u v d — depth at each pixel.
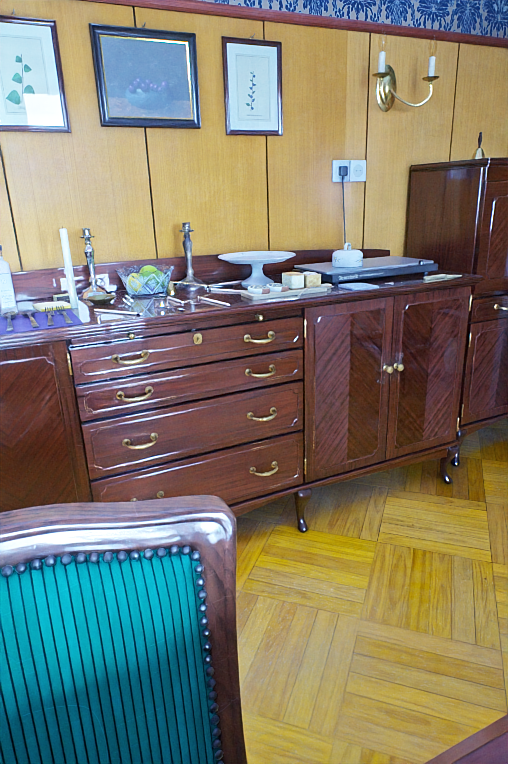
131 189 1.881
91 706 0.444
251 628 1.555
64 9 1.643
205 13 1.813
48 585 0.434
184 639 0.477
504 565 1.777
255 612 1.615
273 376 1.726
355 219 2.318
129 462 1.592
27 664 0.420
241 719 0.524
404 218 2.429
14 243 1.770
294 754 1.201
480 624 1.540
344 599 1.654
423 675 1.385
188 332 1.558
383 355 1.904
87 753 0.448
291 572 1.780
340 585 1.713
